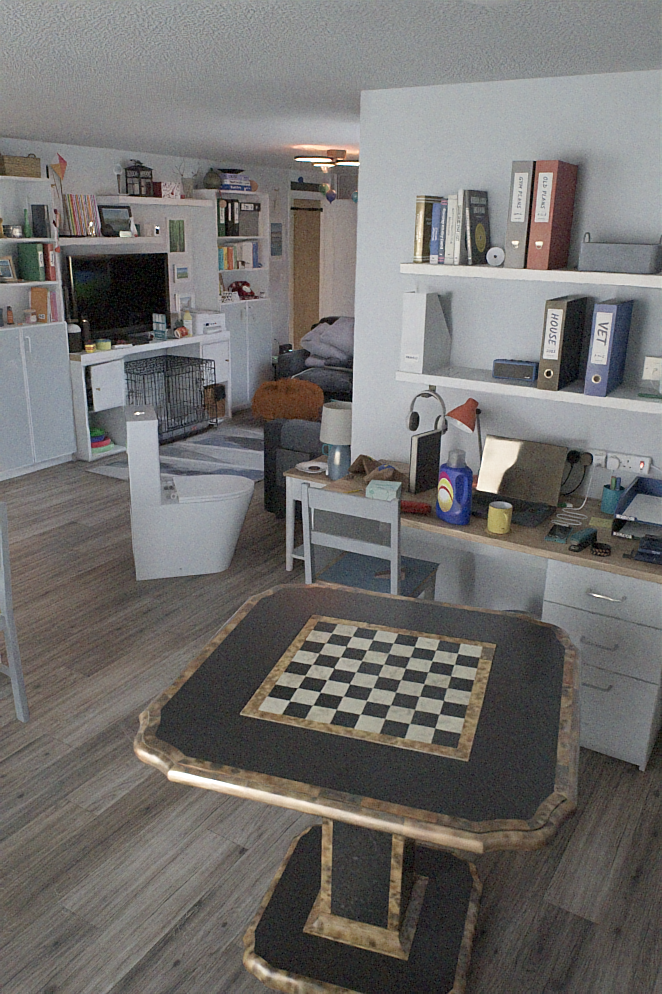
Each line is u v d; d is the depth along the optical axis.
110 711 3.020
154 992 1.919
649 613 2.558
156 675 3.265
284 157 6.734
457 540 3.511
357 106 3.710
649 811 2.550
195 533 4.120
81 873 2.267
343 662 1.922
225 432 6.980
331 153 5.913
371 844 1.900
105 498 5.317
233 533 4.214
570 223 2.957
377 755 1.588
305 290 11.337
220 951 2.032
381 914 1.959
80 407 5.958
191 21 2.173
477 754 1.596
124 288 6.338
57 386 5.824
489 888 2.243
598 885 2.259
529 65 2.680
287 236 8.385
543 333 2.856
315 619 2.128
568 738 1.651
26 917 2.119
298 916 2.052
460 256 3.048
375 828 1.433
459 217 2.996
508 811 1.442
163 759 1.572
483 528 2.853
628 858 2.358
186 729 1.658
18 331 5.454
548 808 1.451
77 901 2.173
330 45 2.440
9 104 3.824
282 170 8.102
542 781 1.521
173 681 1.835
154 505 4.009
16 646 2.861
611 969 2.000
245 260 7.561
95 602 3.875
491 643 2.022
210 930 2.093
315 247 11.070
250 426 7.250
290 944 1.971
